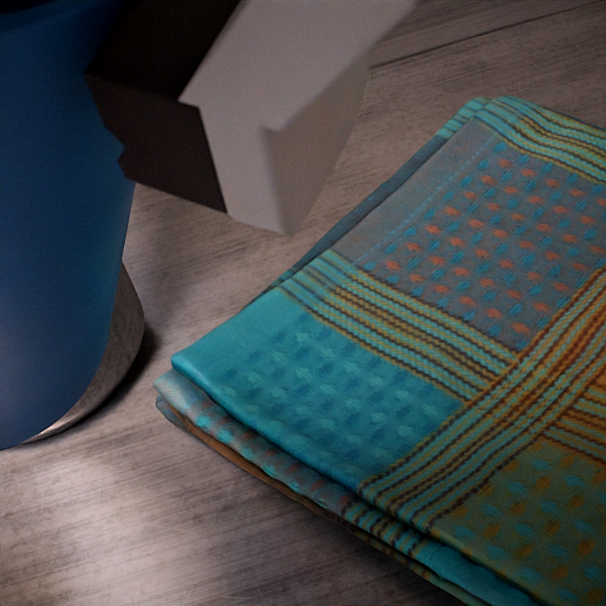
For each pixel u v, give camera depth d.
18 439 0.150
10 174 0.087
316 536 0.260
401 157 0.380
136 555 0.269
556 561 0.219
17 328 0.115
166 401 0.298
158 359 0.327
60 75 0.077
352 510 0.245
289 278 0.312
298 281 0.310
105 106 0.074
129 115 0.073
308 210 0.084
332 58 0.056
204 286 0.350
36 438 0.308
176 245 0.372
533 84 0.397
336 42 0.054
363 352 0.287
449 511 0.234
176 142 0.074
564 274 0.292
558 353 0.272
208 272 0.355
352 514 0.244
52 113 0.082
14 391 0.132
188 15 0.072
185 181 0.079
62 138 0.086
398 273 0.308
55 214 0.097
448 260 0.308
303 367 0.287
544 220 0.310
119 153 0.100
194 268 0.359
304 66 0.058
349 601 0.242
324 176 0.085
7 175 0.087
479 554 0.222
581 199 0.312
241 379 0.287
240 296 0.341
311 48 0.056
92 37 0.075
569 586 0.213
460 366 0.276
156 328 0.339
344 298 0.303
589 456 0.241
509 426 0.258
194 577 0.259
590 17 0.428
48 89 0.077
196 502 0.278
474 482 0.242
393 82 0.424
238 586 0.253
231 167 0.073
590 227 0.303
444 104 0.401
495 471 0.243
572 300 0.283
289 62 0.058
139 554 0.269
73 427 0.313
